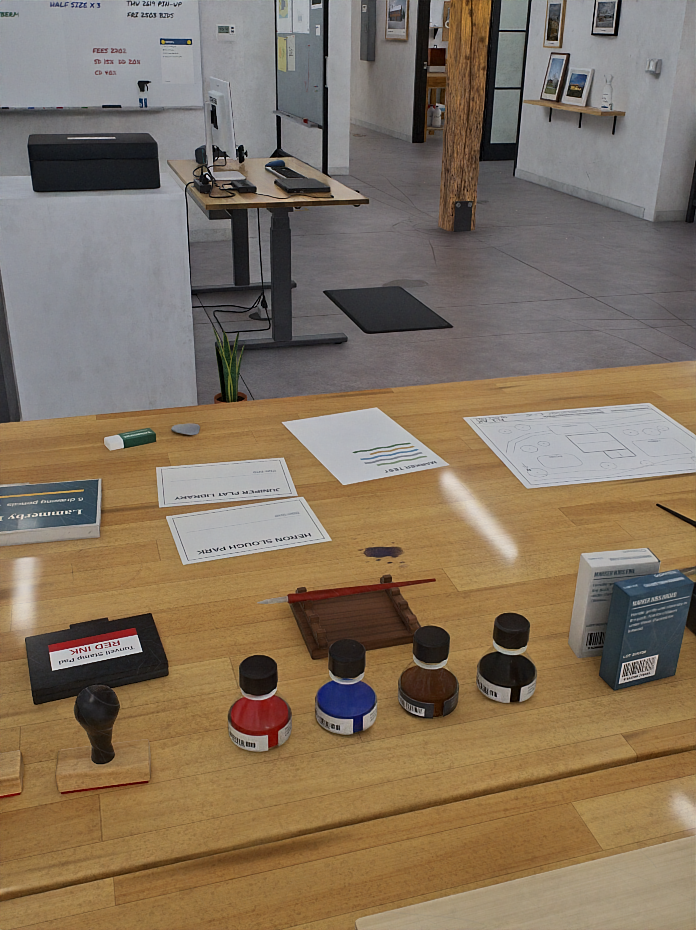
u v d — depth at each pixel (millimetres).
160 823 602
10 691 719
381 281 5810
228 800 621
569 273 6079
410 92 12797
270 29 9186
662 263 6386
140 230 3115
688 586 709
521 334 4841
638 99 7801
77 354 3230
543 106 9338
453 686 704
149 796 623
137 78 6212
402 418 1235
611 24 8014
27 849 582
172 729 683
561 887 522
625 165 8085
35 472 1069
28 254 3046
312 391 4036
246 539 936
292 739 675
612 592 712
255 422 1215
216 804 618
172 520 969
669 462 1120
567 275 6029
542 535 954
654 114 7614
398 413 1251
